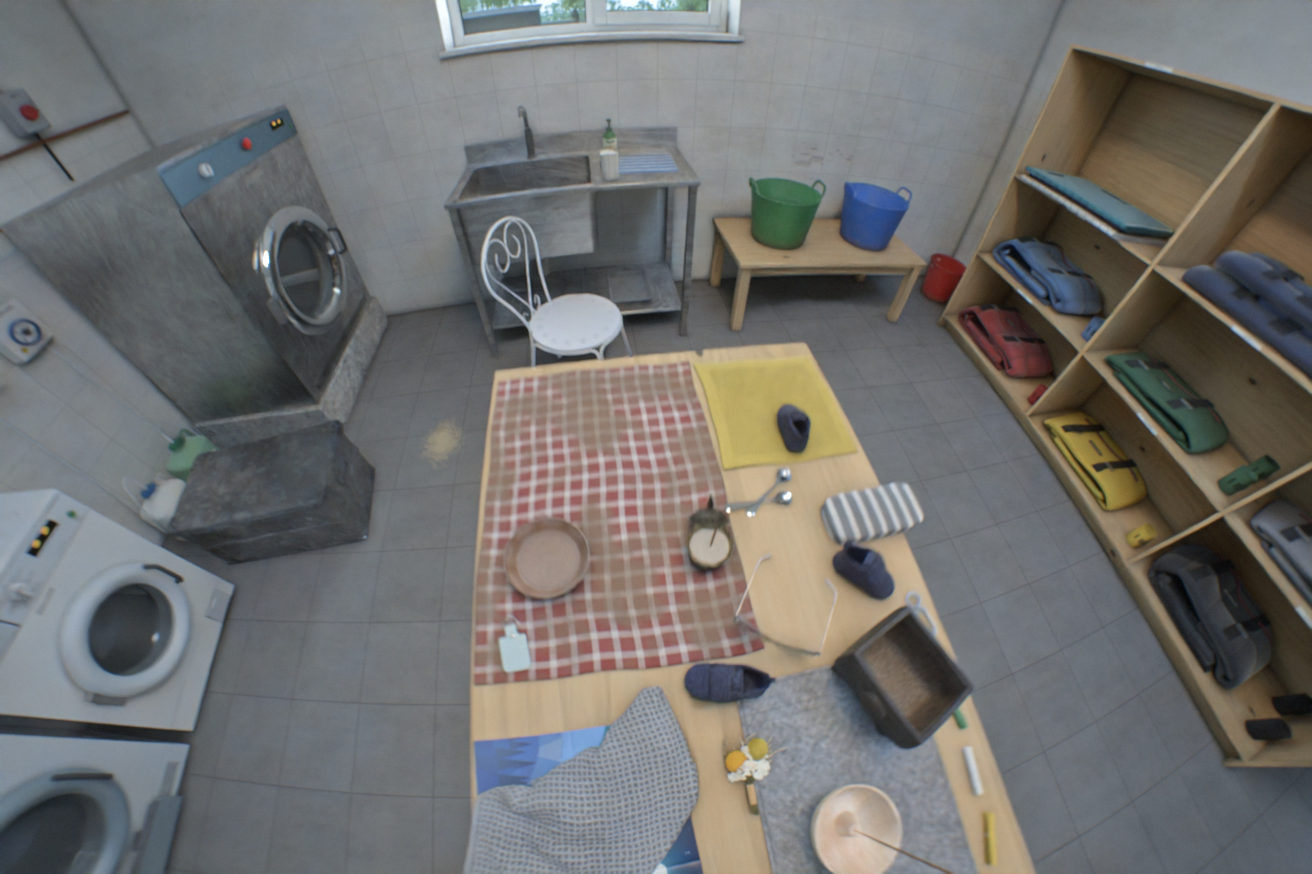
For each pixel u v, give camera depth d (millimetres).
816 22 1608
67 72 947
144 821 728
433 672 1265
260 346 1460
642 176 1733
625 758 481
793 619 640
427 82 1612
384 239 2182
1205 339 1220
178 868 728
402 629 1354
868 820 419
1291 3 660
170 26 1086
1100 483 1519
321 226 1745
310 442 1475
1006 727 1079
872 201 2274
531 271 2546
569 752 512
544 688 572
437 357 2299
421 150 1856
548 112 1842
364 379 2194
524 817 445
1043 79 1706
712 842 433
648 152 1980
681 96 1867
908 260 2183
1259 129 701
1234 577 1043
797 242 2139
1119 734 985
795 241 2127
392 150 1818
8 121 780
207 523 1212
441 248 2309
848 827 399
